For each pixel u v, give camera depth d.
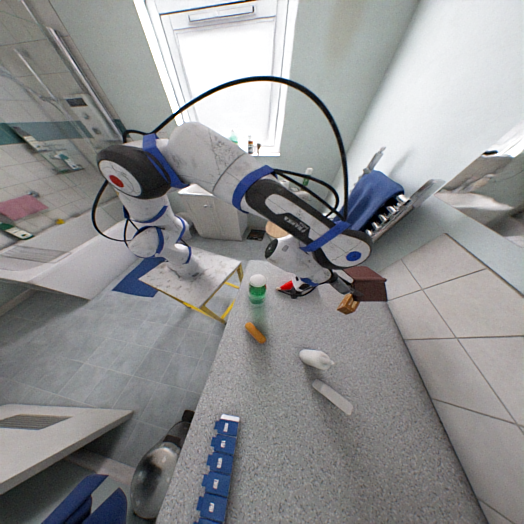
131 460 0.753
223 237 1.987
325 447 0.309
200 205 1.570
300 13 0.770
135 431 0.823
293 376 0.395
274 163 1.417
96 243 1.358
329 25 0.784
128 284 1.563
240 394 0.372
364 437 0.317
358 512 0.258
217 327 1.222
